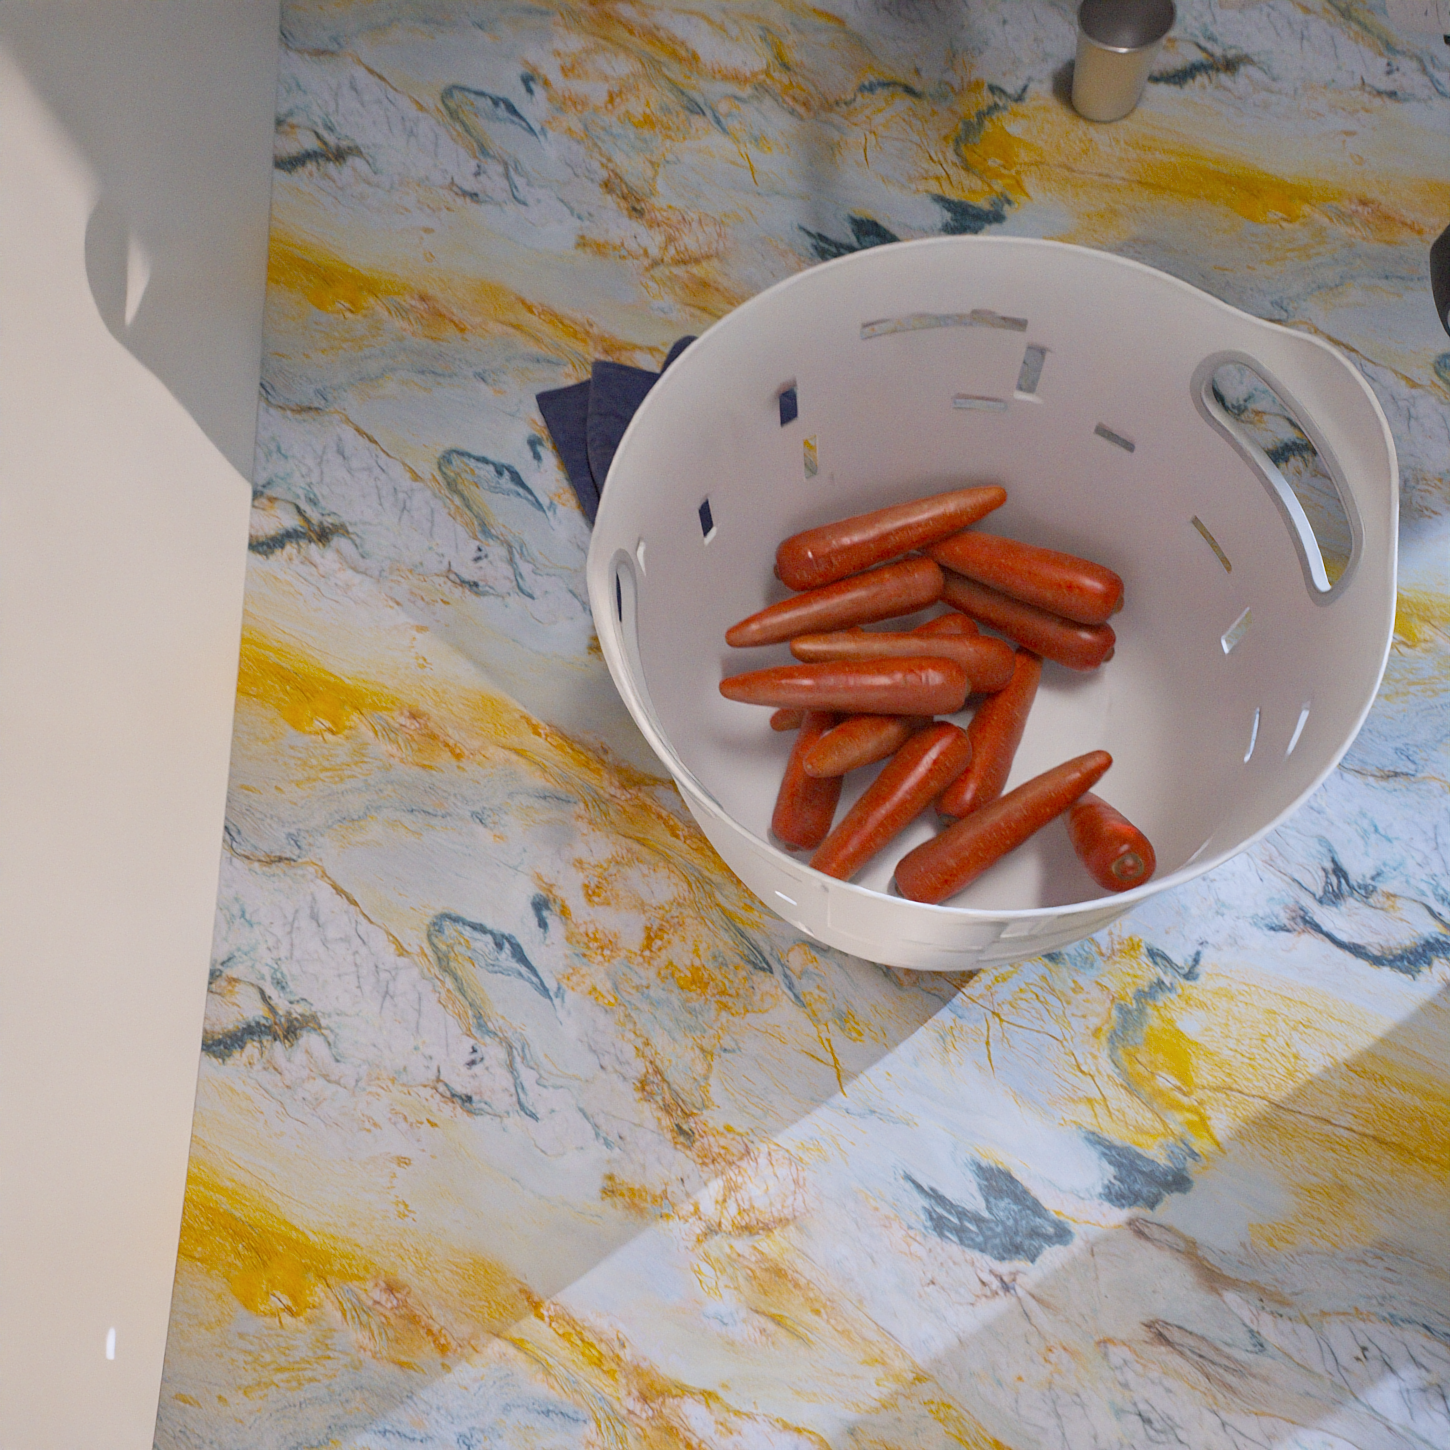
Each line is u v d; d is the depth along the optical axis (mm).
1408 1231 778
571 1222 800
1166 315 702
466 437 1027
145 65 908
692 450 733
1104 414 778
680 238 1092
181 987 830
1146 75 1077
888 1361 763
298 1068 844
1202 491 760
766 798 891
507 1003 853
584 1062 836
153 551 840
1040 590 849
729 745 896
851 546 847
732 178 1113
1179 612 827
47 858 691
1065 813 822
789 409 992
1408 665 912
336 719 938
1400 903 850
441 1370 774
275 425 1039
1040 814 806
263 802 916
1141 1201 789
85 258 793
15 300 713
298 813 912
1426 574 937
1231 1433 743
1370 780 882
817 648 832
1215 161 1089
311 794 917
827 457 837
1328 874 859
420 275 1090
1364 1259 773
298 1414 770
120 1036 752
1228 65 1126
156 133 913
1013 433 825
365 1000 859
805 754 849
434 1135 824
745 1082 826
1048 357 761
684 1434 755
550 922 872
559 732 925
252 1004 862
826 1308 775
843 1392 758
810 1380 761
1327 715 621
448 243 1102
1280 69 1121
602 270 1083
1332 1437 741
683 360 687
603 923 870
